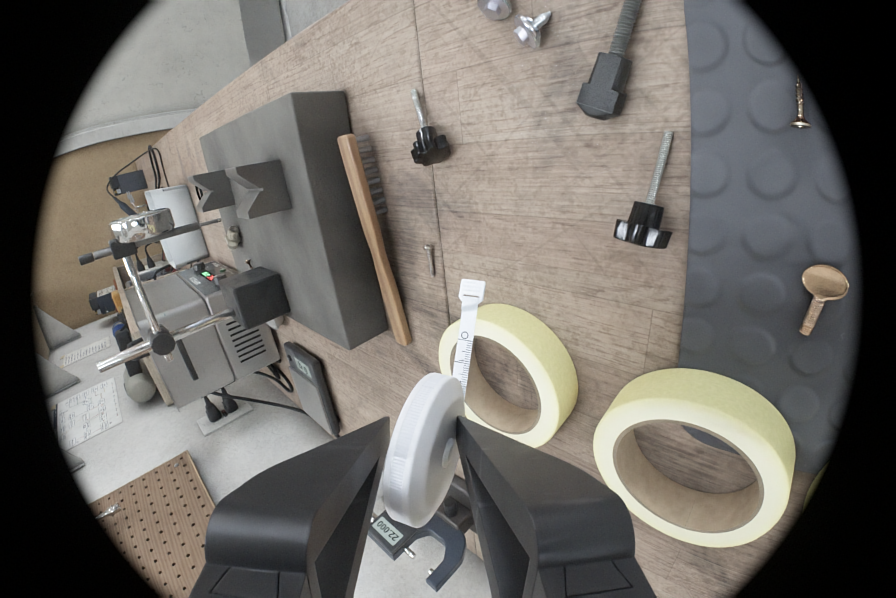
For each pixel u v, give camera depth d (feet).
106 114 4.306
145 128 4.614
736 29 0.387
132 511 1.670
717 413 0.499
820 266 0.413
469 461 0.387
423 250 0.987
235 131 1.169
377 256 1.041
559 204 0.673
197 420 2.480
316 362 1.798
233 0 5.155
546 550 0.197
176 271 3.899
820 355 0.449
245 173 0.945
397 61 0.806
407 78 0.806
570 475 0.257
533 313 0.808
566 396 0.752
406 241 1.023
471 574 1.425
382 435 0.400
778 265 0.459
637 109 0.524
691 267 0.546
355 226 1.075
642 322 0.644
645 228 0.514
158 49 4.583
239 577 0.179
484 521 0.325
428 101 0.790
